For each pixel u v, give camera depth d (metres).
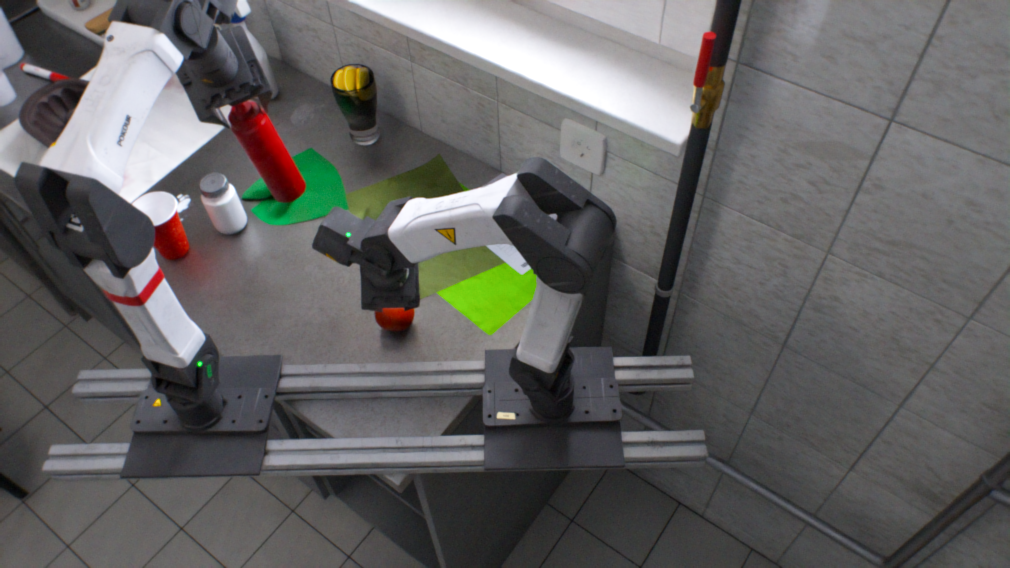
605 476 2.049
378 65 1.507
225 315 1.297
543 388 1.016
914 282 1.069
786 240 1.162
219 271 1.355
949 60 0.840
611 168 1.293
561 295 0.855
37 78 1.706
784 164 1.069
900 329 1.142
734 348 1.419
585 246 0.787
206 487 2.060
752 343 1.377
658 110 1.168
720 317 1.383
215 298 1.319
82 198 0.761
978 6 0.787
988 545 1.353
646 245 1.374
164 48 0.832
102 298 1.888
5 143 1.576
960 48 0.825
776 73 0.981
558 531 1.962
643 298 1.489
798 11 0.908
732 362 1.451
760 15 0.941
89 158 0.776
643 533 1.953
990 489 1.158
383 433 1.156
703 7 1.109
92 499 2.047
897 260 1.061
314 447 1.100
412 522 1.816
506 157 1.453
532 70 1.235
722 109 1.071
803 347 1.300
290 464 1.086
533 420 1.100
